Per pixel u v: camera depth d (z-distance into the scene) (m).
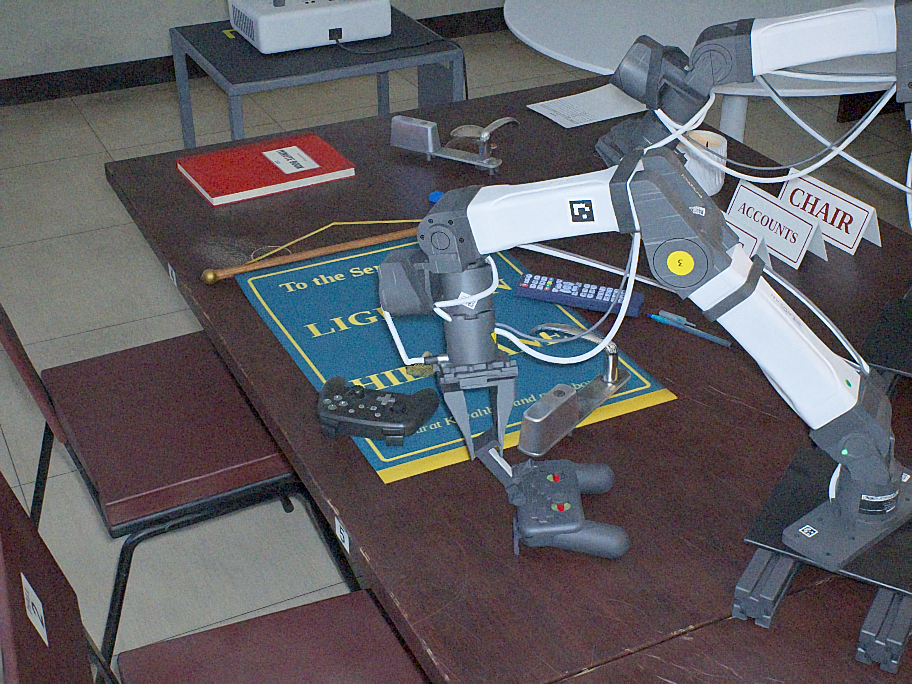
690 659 1.289
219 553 2.595
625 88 1.650
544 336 1.835
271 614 1.735
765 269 1.338
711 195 2.250
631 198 1.276
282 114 4.715
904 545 1.366
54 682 1.285
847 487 1.369
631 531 1.461
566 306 1.910
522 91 2.711
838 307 1.904
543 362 1.775
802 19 1.559
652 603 1.359
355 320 1.878
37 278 3.620
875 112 1.639
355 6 2.767
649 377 1.740
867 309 1.898
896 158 4.317
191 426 2.120
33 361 3.237
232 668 1.650
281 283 1.970
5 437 2.952
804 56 1.567
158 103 4.819
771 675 1.270
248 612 2.447
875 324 1.767
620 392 1.708
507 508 1.499
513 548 1.437
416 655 1.335
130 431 2.109
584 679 1.266
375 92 4.910
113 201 4.064
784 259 2.029
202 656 1.669
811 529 1.373
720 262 1.279
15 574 1.323
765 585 1.322
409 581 1.391
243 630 1.709
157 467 2.023
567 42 3.024
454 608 1.354
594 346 1.811
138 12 4.858
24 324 3.398
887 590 1.315
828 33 1.546
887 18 1.510
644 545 1.440
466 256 1.367
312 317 1.886
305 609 1.743
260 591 2.497
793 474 1.474
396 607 1.361
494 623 1.335
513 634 1.321
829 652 1.297
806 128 1.782
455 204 1.353
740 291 1.288
